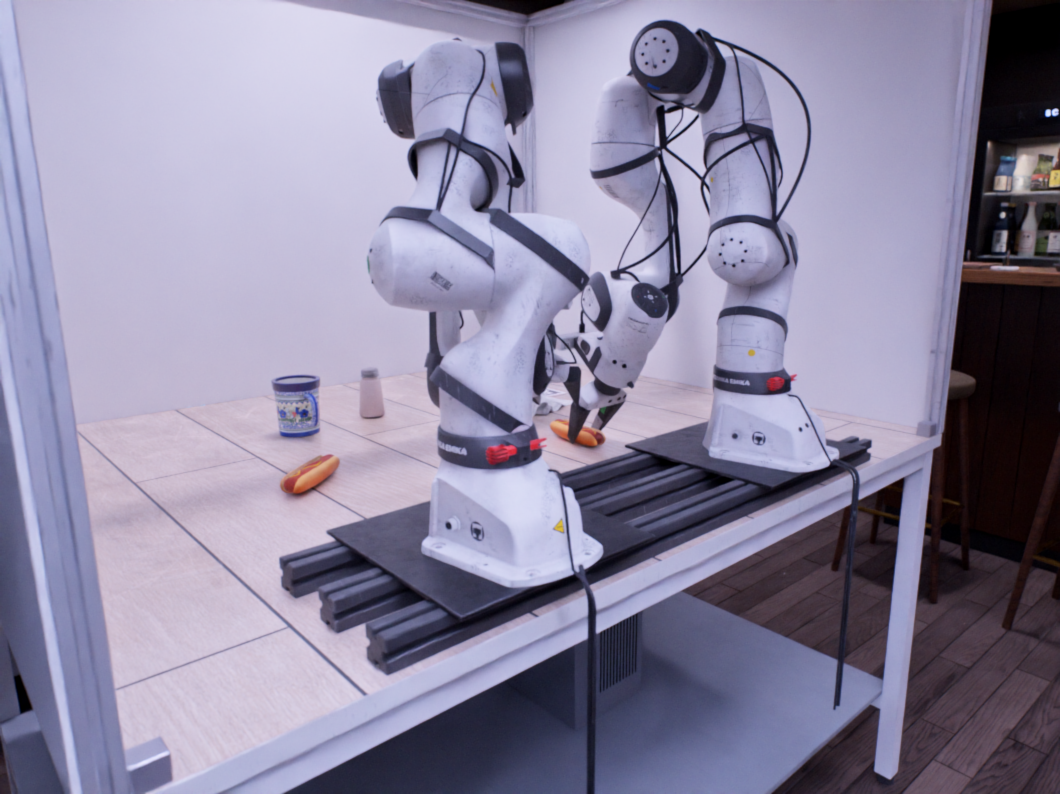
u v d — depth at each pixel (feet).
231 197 5.838
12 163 1.519
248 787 2.101
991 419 9.238
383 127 6.593
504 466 2.805
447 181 2.708
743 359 4.014
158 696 2.277
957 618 8.008
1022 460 9.047
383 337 6.925
